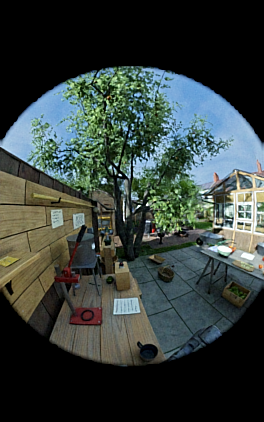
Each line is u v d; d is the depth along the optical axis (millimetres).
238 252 1113
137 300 603
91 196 5135
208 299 1056
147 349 232
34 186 421
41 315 301
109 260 1121
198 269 1963
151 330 354
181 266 2229
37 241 442
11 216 262
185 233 4831
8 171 241
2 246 194
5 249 207
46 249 523
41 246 474
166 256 2882
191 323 749
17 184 288
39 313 295
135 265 2478
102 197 5268
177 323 811
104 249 1101
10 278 122
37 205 465
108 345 257
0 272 107
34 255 256
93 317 428
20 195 317
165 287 1583
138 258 2870
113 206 5412
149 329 363
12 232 263
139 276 2002
